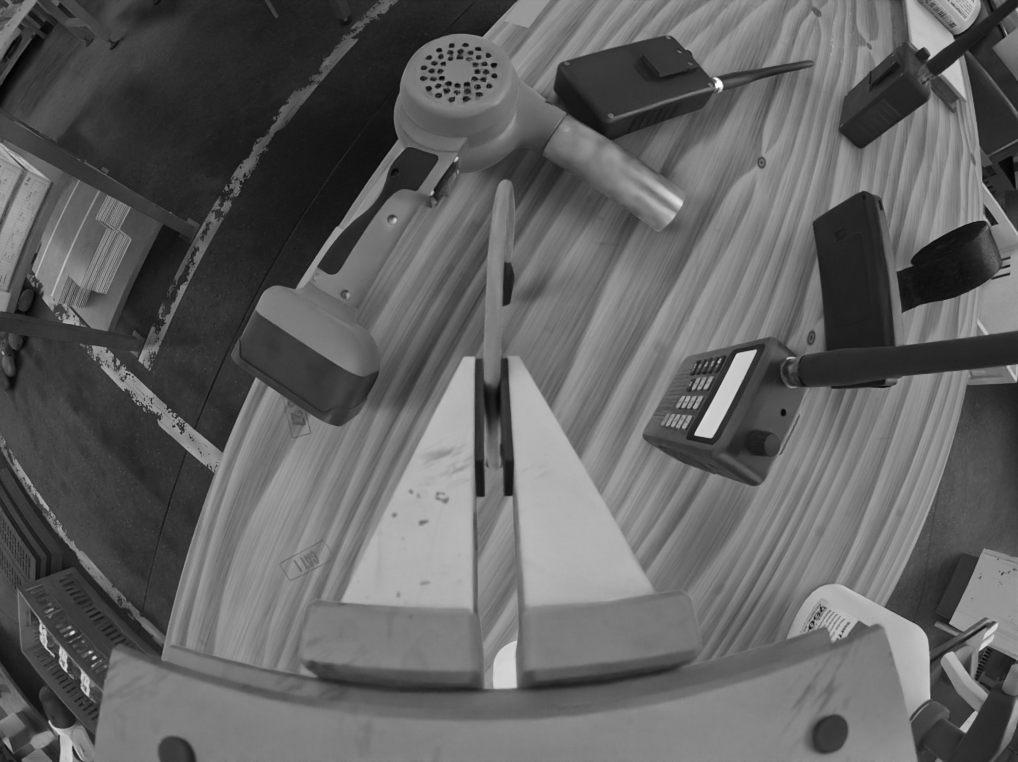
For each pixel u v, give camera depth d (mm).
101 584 1123
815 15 316
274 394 299
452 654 56
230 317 1160
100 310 1024
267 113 1189
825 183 305
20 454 1144
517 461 88
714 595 292
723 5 314
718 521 295
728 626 291
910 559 1116
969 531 1115
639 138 307
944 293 252
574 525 77
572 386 299
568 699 56
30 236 608
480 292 302
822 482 295
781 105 309
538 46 311
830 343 287
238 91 1196
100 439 1147
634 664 55
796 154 306
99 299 1025
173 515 1136
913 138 309
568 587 67
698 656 290
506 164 306
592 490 83
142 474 1142
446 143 237
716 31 312
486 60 215
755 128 307
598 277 302
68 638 826
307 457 298
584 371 299
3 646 1093
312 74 1195
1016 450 1126
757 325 300
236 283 1165
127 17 1240
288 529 295
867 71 313
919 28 279
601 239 303
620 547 73
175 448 1145
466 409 99
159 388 1153
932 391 297
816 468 296
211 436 1146
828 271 284
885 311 223
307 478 297
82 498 1137
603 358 300
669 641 56
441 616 60
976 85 419
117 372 1155
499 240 106
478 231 304
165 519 1139
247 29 1211
